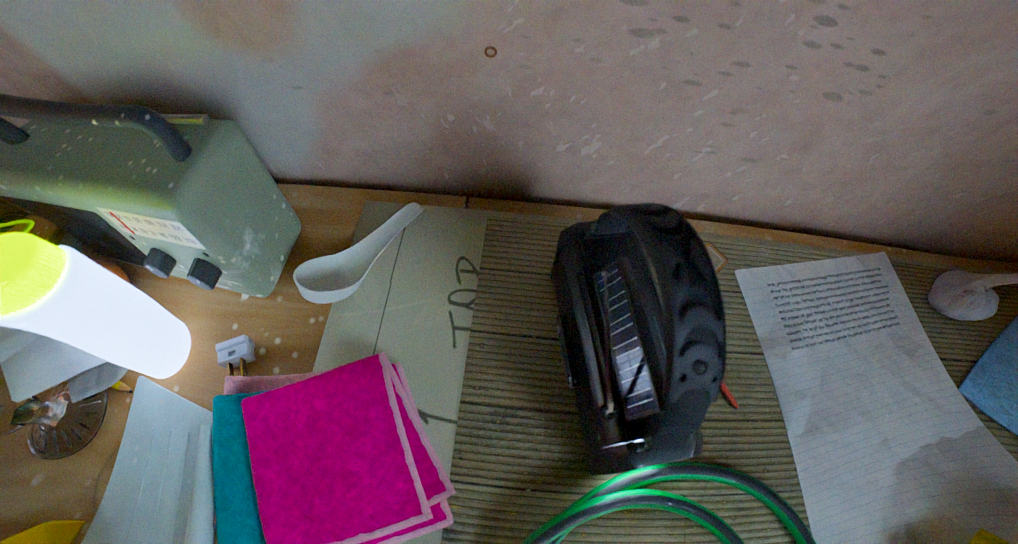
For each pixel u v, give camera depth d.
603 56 0.271
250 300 0.337
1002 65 0.214
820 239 0.380
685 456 0.211
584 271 0.270
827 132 0.290
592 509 0.240
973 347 0.315
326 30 0.268
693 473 0.261
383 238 0.362
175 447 0.265
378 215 0.384
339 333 0.324
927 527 0.240
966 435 0.273
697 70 0.268
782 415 0.291
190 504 0.233
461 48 0.277
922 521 0.242
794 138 0.303
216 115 0.346
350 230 0.376
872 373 0.304
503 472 0.274
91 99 0.324
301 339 0.321
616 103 0.305
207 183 0.234
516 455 0.280
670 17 0.237
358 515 0.237
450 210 0.388
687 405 0.181
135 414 0.275
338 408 0.272
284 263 0.343
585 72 0.284
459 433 0.287
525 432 0.288
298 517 0.232
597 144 0.344
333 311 0.334
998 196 0.310
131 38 0.264
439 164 0.388
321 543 0.226
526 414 0.295
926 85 0.231
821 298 0.343
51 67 0.292
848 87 0.250
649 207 0.209
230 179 0.256
